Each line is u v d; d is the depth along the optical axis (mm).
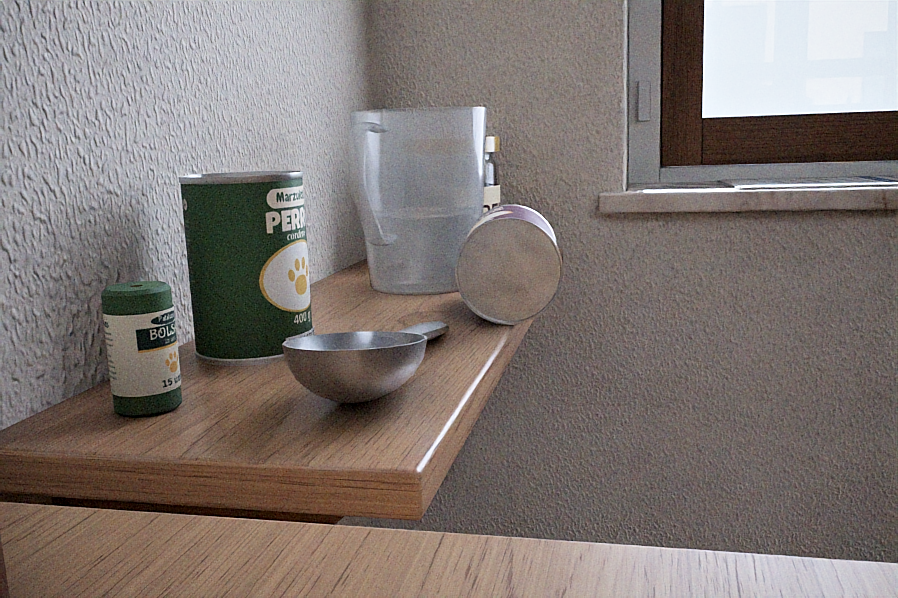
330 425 384
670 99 1060
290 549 273
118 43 486
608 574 250
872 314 913
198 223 483
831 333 926
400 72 973
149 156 517
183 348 539
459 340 534
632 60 1059
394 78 976
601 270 967
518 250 565
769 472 970
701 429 977
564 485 1026
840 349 927
